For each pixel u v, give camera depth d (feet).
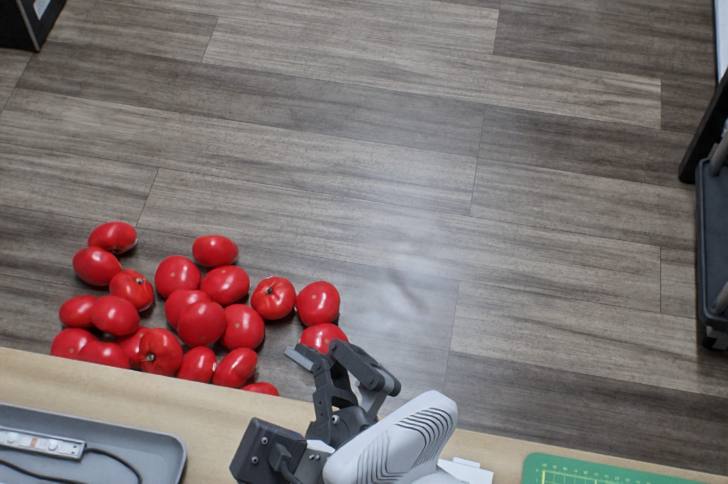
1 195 6.945
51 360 2.997
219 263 6.394
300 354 2.136
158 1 8.166
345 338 6.115
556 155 7.232
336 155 7.204
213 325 5.923
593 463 2.812
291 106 7.486
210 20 8.038
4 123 7.346
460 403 6.042
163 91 7.561
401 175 7.101
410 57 7.815
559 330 6.356
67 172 7.076
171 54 7.800
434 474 1.728
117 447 2.824
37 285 6.506
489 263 6.658
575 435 5.927
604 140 7.325
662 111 7.506
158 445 2.814
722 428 5.966
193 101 7.503
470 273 6.608
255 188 7.013
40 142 7.240
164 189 6.996
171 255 6.662
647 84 7.674
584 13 8.148
